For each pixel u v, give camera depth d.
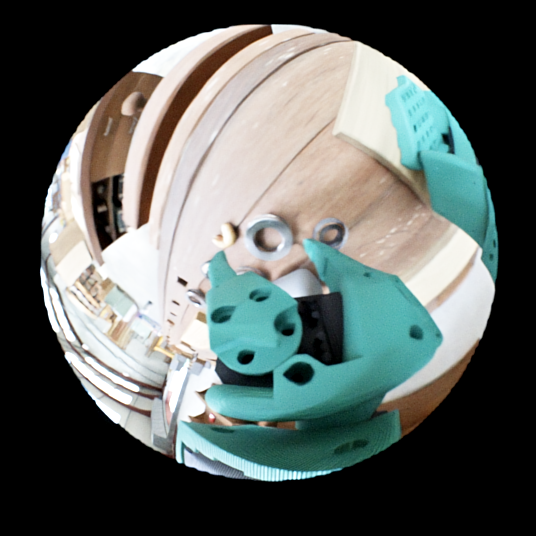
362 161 0.071
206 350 0.565
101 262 0.746
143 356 4.453
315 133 0.066
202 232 0.124
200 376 1.296
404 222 0.089
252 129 0.069
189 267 0.158
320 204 0.096
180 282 0.190
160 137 0.077
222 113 0.061
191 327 0.258
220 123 0.066
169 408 1.452
